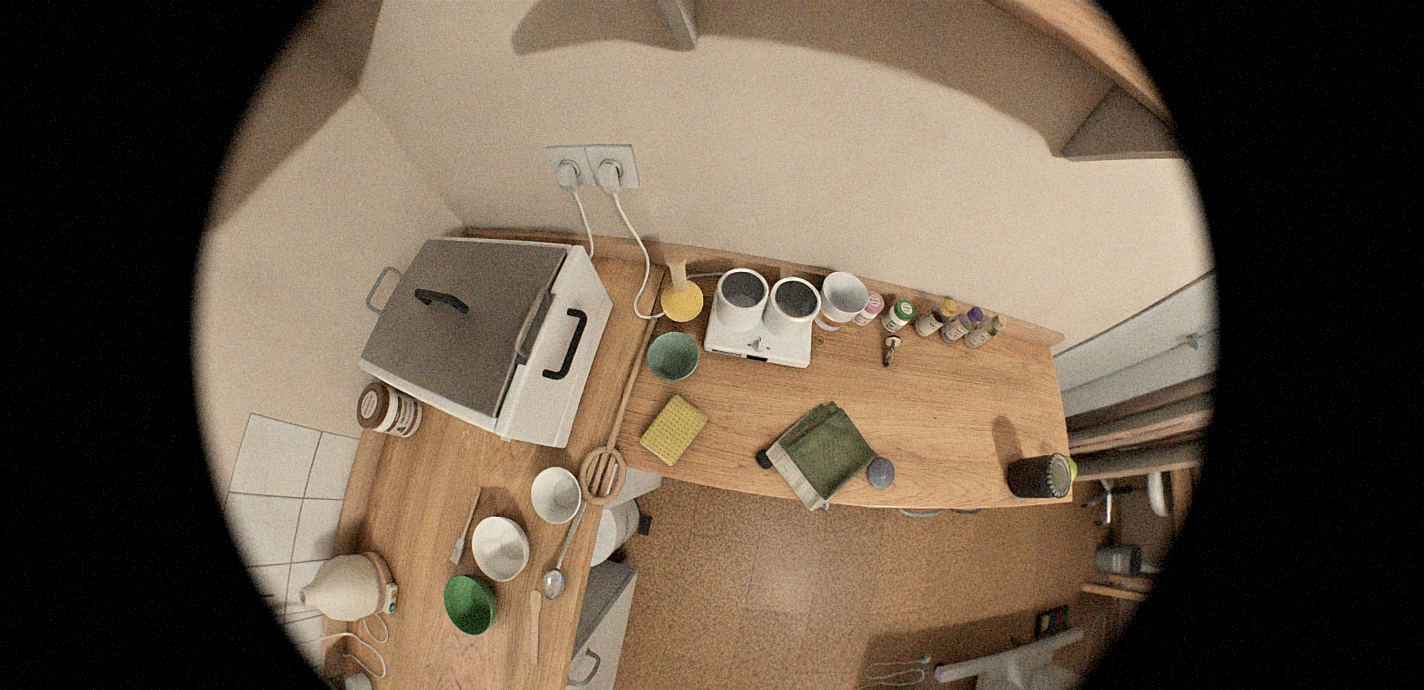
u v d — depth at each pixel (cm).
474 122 36.9
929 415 49.6
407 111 33.2
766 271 59.7
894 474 44.8
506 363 33.9
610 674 69.8
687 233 56.9
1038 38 13.0
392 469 44.1
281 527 20.8
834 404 51.2
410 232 49.6
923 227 41.5
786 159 38.1
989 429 47.4
